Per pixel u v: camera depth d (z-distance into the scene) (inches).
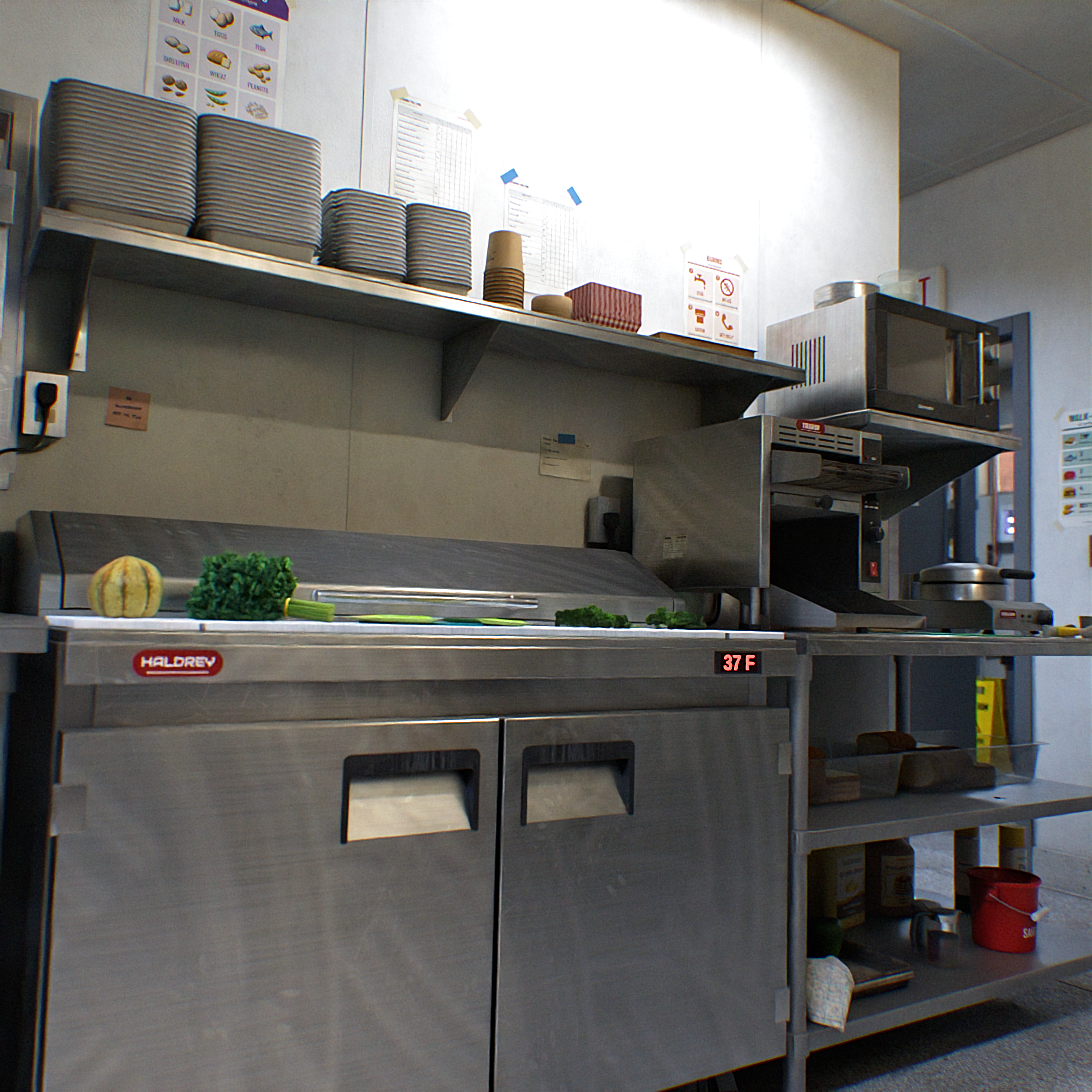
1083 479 145.01
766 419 85.10
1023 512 152.00
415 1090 56.52
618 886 64.49
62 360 76.29
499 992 59.61
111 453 77.83
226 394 82.72
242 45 84.68
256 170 73.89
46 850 49.50
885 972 83.14
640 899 65.36
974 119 147.20
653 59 108.55
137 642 49.34
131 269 75.78
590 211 103.19
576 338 91.30
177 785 50.50
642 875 65.53
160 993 49.65
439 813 58.46
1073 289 147.99
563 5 102.54
